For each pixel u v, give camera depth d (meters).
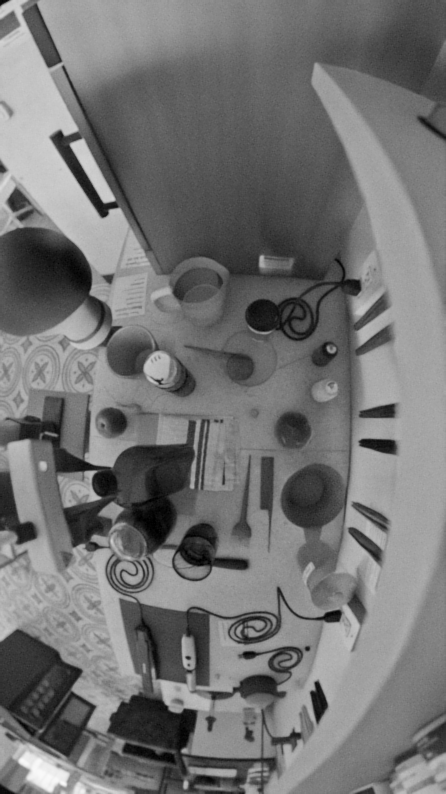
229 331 0.550
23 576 1.196
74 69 0.069
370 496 0.408
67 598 1.187
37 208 1.427
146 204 0.325
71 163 0.218
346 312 0.554
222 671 0.446
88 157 0.519
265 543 0.497
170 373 0.380
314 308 0.555
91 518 0.217
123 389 0.538
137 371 0.539
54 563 0.111
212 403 0.533
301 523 0.449
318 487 0.506
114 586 0.483
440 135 0.052
